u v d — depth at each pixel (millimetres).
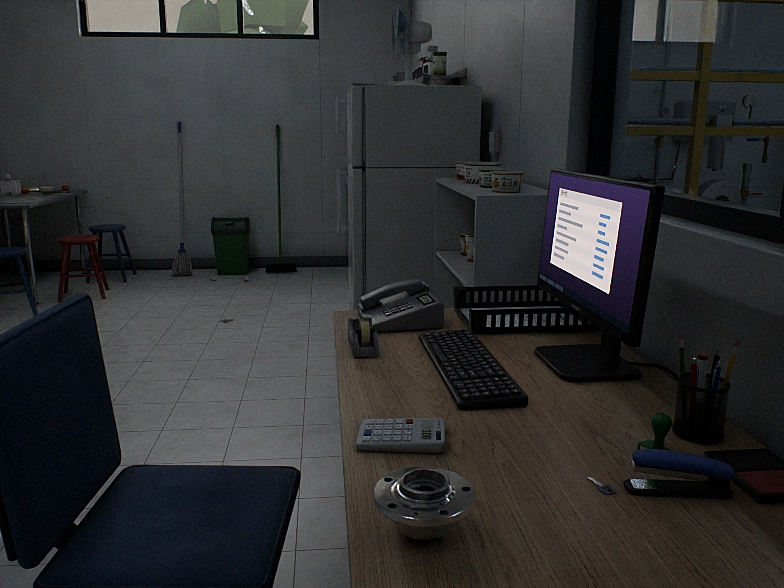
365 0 5770
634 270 1218
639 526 887
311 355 3826
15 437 1190
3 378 1169
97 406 1504
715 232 1412
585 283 1419
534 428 1177
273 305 4895
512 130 2817
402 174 3130
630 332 1225
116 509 1429
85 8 5627
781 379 1176
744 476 987
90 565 1256
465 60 3703
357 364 1493
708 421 1110
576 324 1734
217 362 3705
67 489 1346
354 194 3129
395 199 3153
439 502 830
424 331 1736
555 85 2288
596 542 852
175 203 5998
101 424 1514
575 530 878
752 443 1122
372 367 1474
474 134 3121
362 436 1116
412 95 3053
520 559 818
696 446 1111
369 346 1546
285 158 6005
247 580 1227
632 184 1240
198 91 5803
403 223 3183
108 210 5953
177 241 6075
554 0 2279
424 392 1336
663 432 1050
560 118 2247
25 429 1217
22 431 1208
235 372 3555
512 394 1278
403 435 1112
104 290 5321
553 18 2293
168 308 4802
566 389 1354
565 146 2206
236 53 5763
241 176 6002
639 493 959
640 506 934
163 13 5697
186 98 5806
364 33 5831
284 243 6177
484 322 1707
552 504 939
